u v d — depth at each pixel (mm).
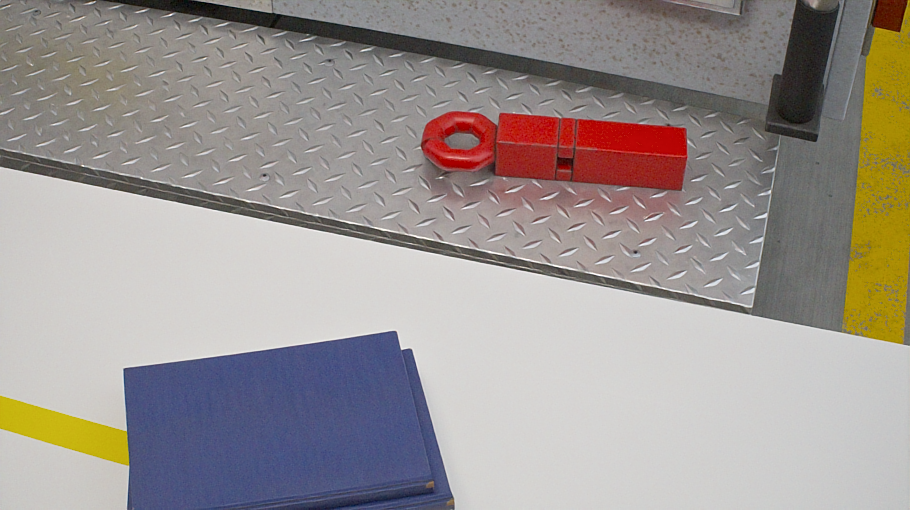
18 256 1048
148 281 1031
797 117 1452
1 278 1031
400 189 1479
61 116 1562
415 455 869
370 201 1466
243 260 1048
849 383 967
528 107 1579
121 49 1653
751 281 1389
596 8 1533
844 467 914
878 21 1451
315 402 899
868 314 2054
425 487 856
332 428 884
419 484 854
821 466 915
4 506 882
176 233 1068
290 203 1462
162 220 1078
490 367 977
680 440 932
